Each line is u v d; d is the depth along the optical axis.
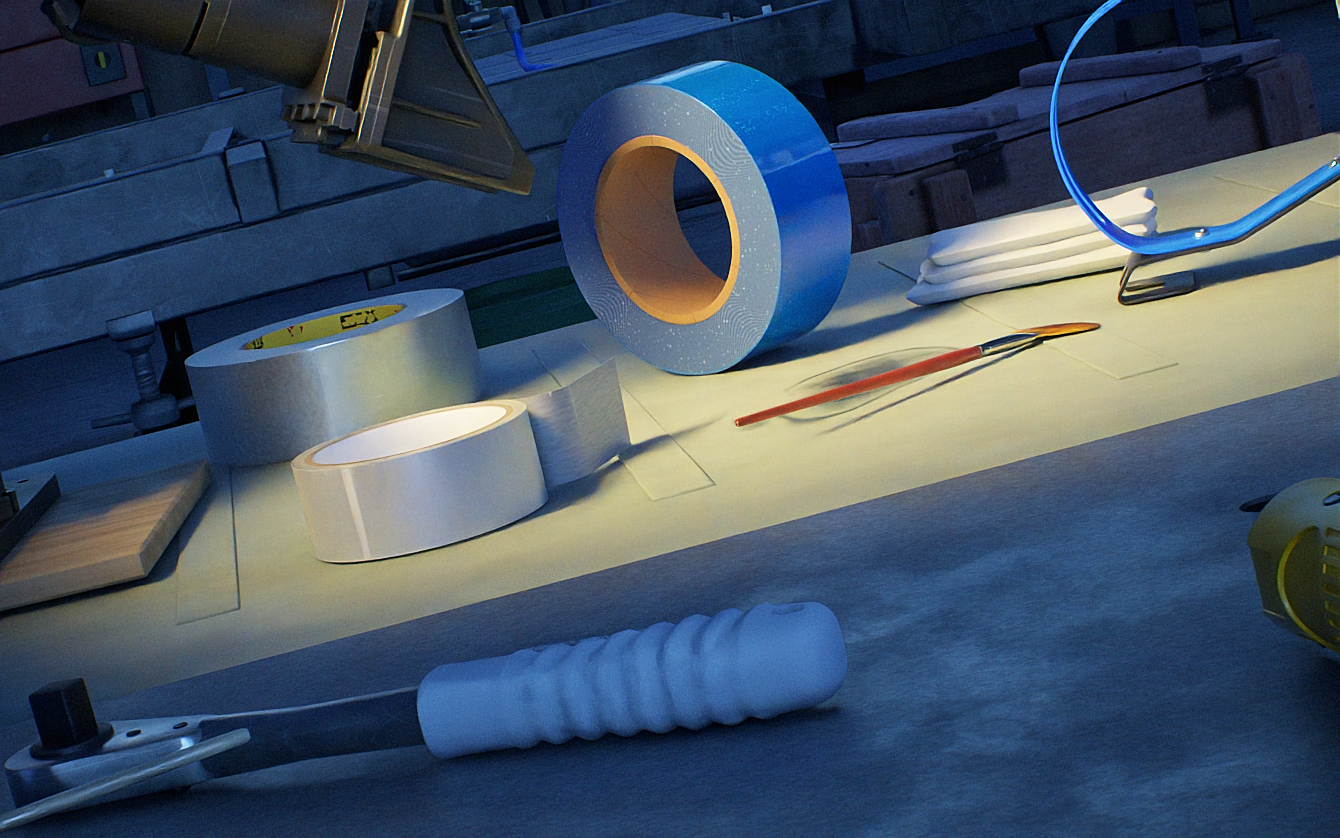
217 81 7.910
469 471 1.262
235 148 4.407
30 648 1.260
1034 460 1.133
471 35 8.080
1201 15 8.926
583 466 1.330
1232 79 3.628
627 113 1.492
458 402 1.568
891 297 1.599
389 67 1.411
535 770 0.900
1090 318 1.417
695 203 4.861
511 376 1.637
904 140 3.541
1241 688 0.820
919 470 1.206
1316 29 8.320
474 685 0.914
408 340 1.547
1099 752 0.797
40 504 1.472
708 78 1.484
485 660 0.926
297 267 4.466
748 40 4.506
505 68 5.230
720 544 1.120
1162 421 1.209
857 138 3.641
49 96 7.954
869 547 1.064
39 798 0.959
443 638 1.080
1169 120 3.582
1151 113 3.568
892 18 4.273
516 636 1.059
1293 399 1.130
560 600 1.094
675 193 4.846
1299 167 1.703
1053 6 4.556
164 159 5.914
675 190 4.844
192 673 1.174
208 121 5.915
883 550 1.056
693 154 1.472
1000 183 3.458
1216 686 0.827
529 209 4.497
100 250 4.428
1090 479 1.085
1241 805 0.735
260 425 1.546
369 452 1.334
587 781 0.877
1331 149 1.740
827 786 0.823
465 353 1.579
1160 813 0.743
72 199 4.413
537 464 1.296
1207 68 3.608
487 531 1.267
